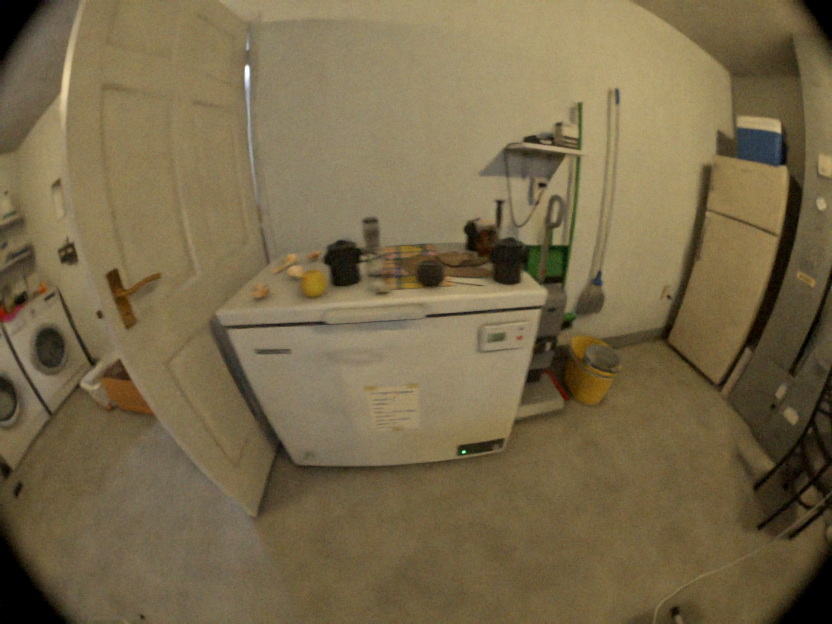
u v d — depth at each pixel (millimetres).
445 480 1029
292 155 1061
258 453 960
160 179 521
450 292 749
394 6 786
